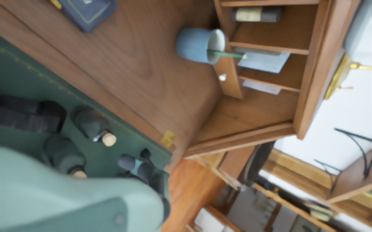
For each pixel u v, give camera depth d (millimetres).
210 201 3523
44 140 267
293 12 360
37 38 220
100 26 267
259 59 447
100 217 53
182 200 2526
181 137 540
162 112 436
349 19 194
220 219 3231
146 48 338
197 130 596
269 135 499
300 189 1934
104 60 289
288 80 425
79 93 279
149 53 347
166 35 361
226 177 983
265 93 567
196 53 355
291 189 2277
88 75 280
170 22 357
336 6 188
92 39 265
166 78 405
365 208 1631
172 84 426
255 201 4203
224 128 568
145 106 389
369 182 590
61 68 250
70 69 258
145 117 401
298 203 2855
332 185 1032
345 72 373
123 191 66
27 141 252
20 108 230
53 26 227
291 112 505
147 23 321
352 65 399
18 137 242
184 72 442
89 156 333
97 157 346
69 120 283
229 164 789
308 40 314
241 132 538
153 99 399
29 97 235
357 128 680
